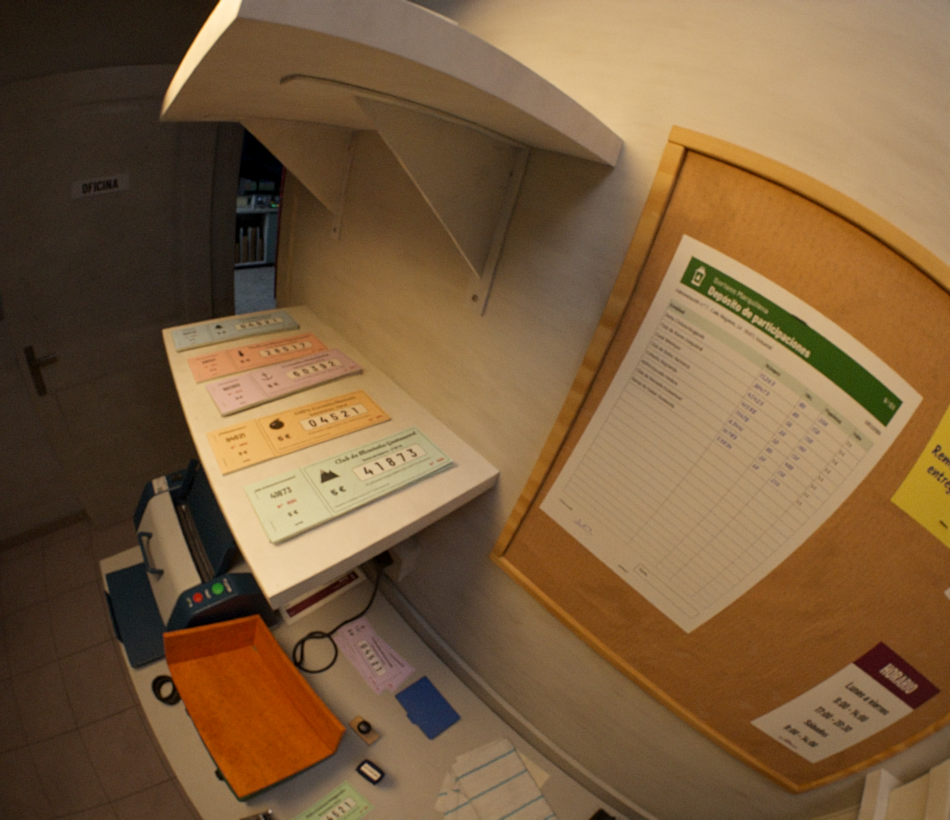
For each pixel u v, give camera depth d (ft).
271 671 1.649
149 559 1.717
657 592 1.036
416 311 1.519
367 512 1.118
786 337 0.647
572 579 1.277
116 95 1.930
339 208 1.700
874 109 0.322
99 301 3.131
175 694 1.405
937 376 0.393
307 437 1.294
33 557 3.279
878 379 0.507
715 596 0.896
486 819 1.361
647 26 0.592
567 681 1.497
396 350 1.684
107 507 4.338
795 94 0.447
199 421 1.206
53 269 2.439
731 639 0.873
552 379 1.164
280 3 0.215
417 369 1.614
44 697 1.904
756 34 0.427
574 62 0.769
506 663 1.798
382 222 1.520
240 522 0.947
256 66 0.396
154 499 1.869
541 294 1.105
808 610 0.690
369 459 1.270
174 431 4.908
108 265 3.020
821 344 0.592
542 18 0.756
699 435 0.853
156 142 2.666
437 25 0.342
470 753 1.720
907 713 0.379
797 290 0.602
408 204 1.382
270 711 1.402
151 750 2.321
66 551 3.736
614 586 1.152
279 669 1.598
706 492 0.869
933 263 0.337
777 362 0.675
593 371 1.004
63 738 1.670
